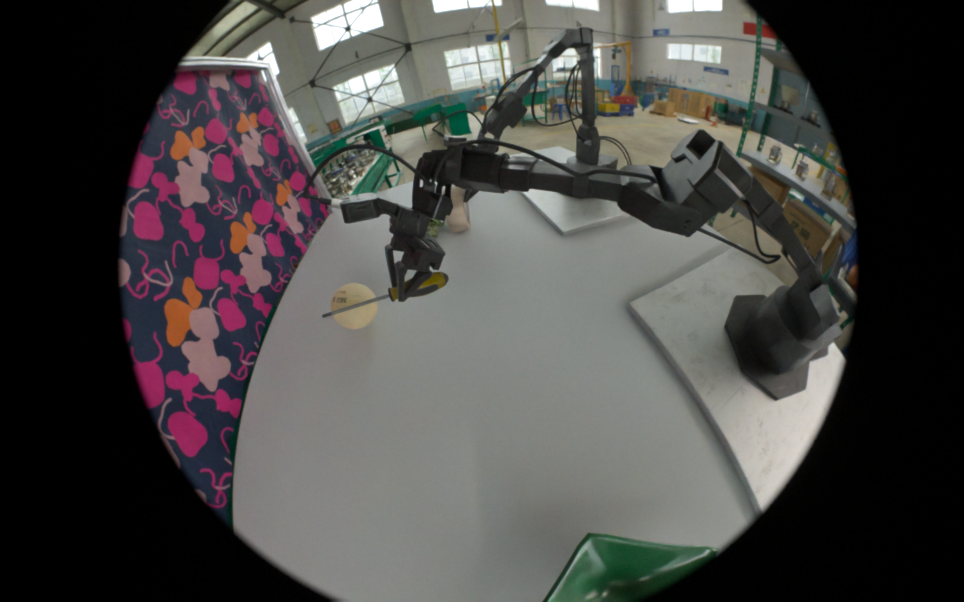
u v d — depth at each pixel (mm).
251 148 466
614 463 190
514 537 149
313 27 5556
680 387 231
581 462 201
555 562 118
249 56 4944
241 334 358
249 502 137
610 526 136
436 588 99
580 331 331
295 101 7609
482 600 87
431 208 278
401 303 439
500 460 220
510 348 332
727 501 97
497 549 139
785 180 679
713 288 309
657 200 155
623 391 251
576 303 371
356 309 355
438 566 124
